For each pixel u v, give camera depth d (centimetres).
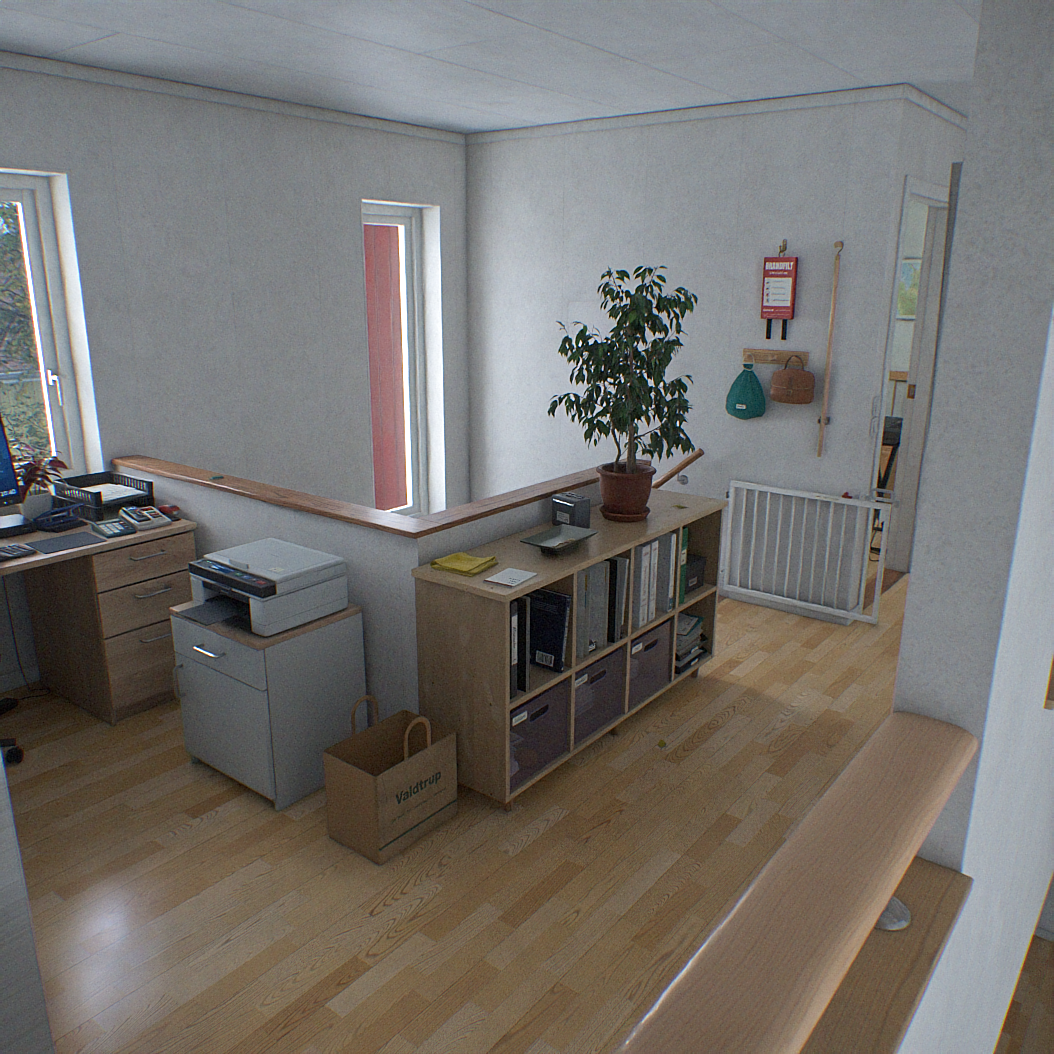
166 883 257.7
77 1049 201.9
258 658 276.3
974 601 114.5
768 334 442.2
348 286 482.9
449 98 423.8
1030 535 118.3
